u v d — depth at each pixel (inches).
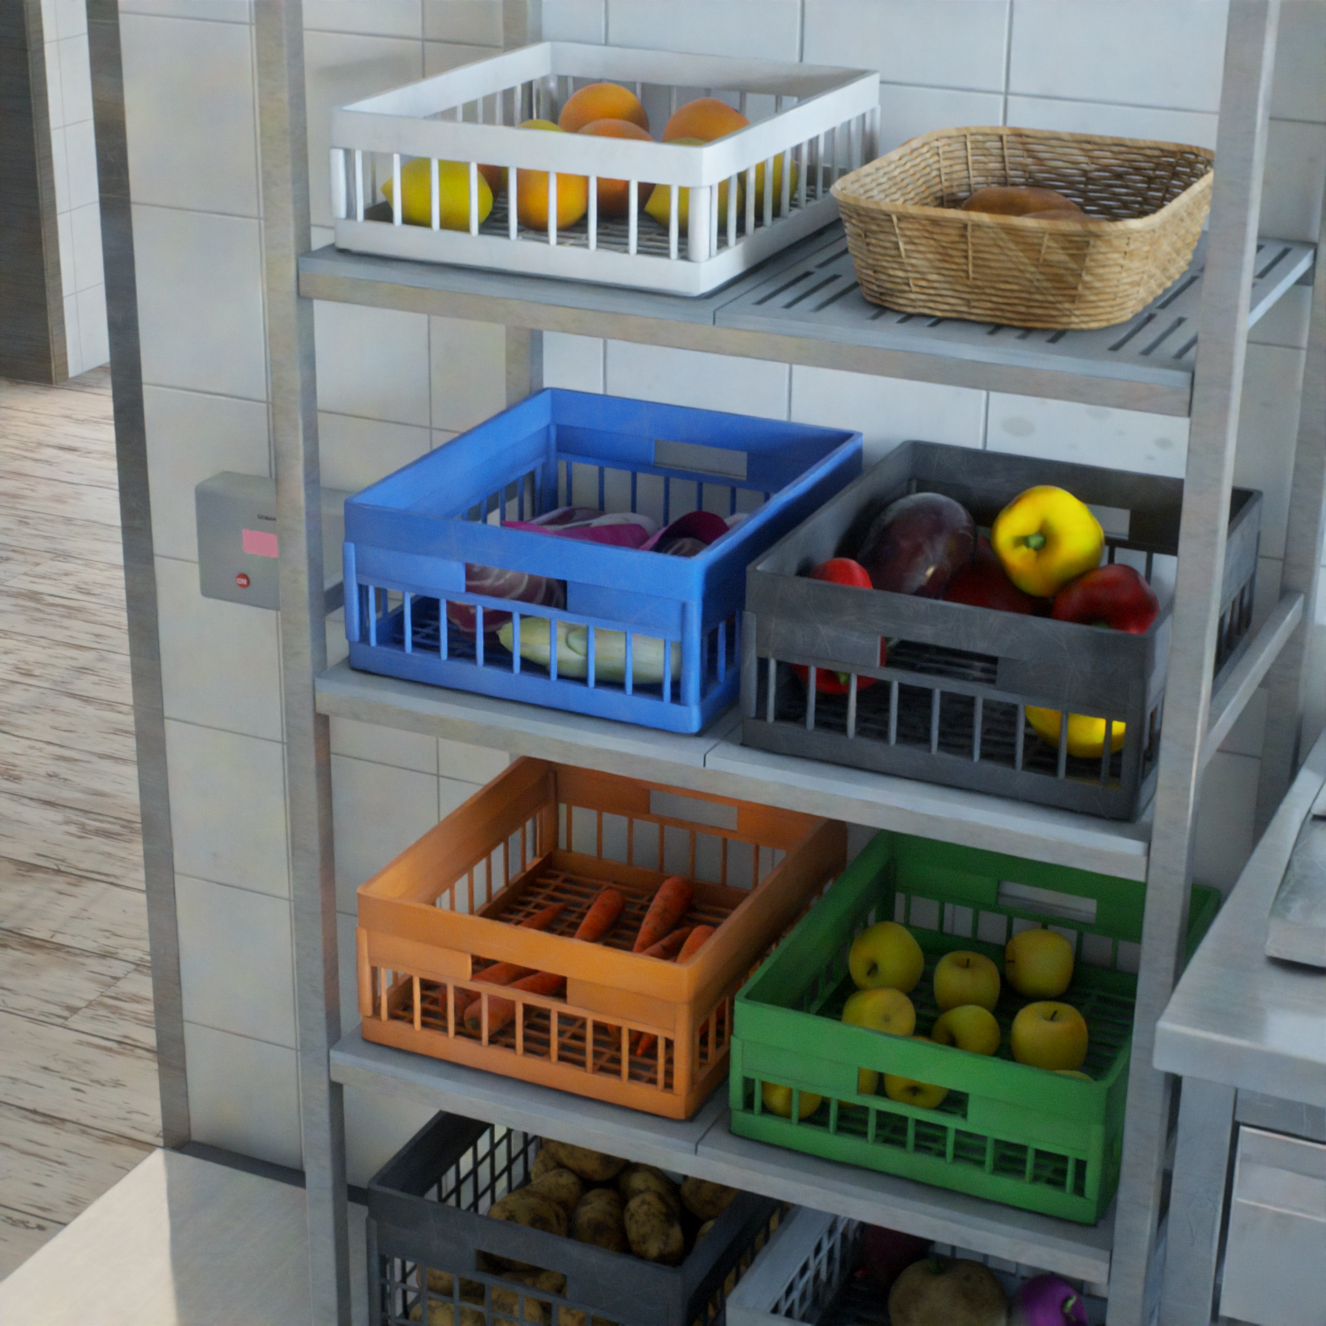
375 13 103.82
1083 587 90.72
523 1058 96.02
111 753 173.98
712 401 103.56
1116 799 82.58
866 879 102.32
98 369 256.40
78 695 182.78
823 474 95.55
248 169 108.73
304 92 85.96
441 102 92.06
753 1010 91.07
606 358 104.85
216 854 122.28
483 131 83.70
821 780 85.76
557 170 83.09
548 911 106.84
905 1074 89.39
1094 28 92.35
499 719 90.21
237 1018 125.27
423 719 91.55
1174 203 80.38
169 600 118.26
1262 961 78.89
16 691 183.27
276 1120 126.50
